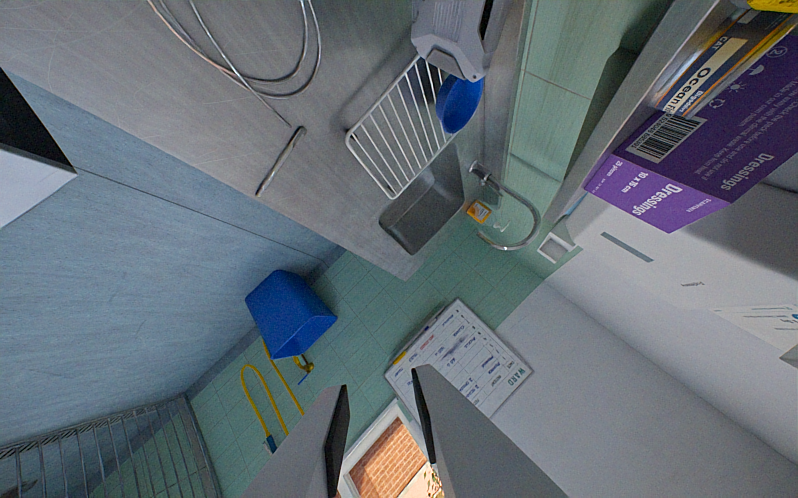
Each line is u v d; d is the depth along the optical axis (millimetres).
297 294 1833
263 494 64
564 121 660
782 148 312
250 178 456
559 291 1699
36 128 384
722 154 321
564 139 701
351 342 1986
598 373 1561
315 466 68
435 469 1681
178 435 2135
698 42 227
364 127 505
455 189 1163
